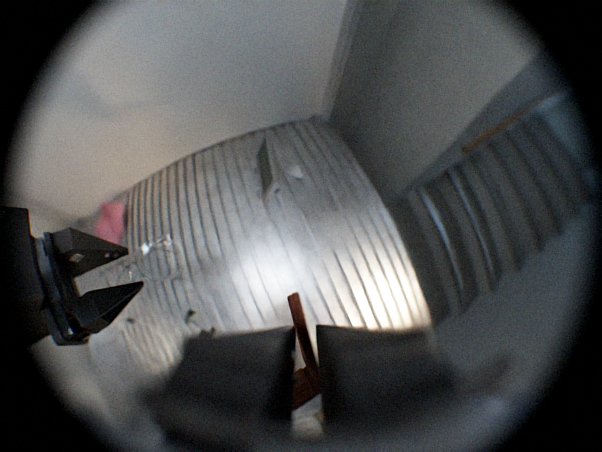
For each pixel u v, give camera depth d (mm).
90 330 59
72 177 198
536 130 550
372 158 1078
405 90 583
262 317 353
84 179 235
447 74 345
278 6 162
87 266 87
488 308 630
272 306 359
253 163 473
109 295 83
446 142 528
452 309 949
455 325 774
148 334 273
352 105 954
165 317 314
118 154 278
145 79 179
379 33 442
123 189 385
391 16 345
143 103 223
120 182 354
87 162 212
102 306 69
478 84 261
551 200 522
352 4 165
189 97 293
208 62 234
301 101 470
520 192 659
